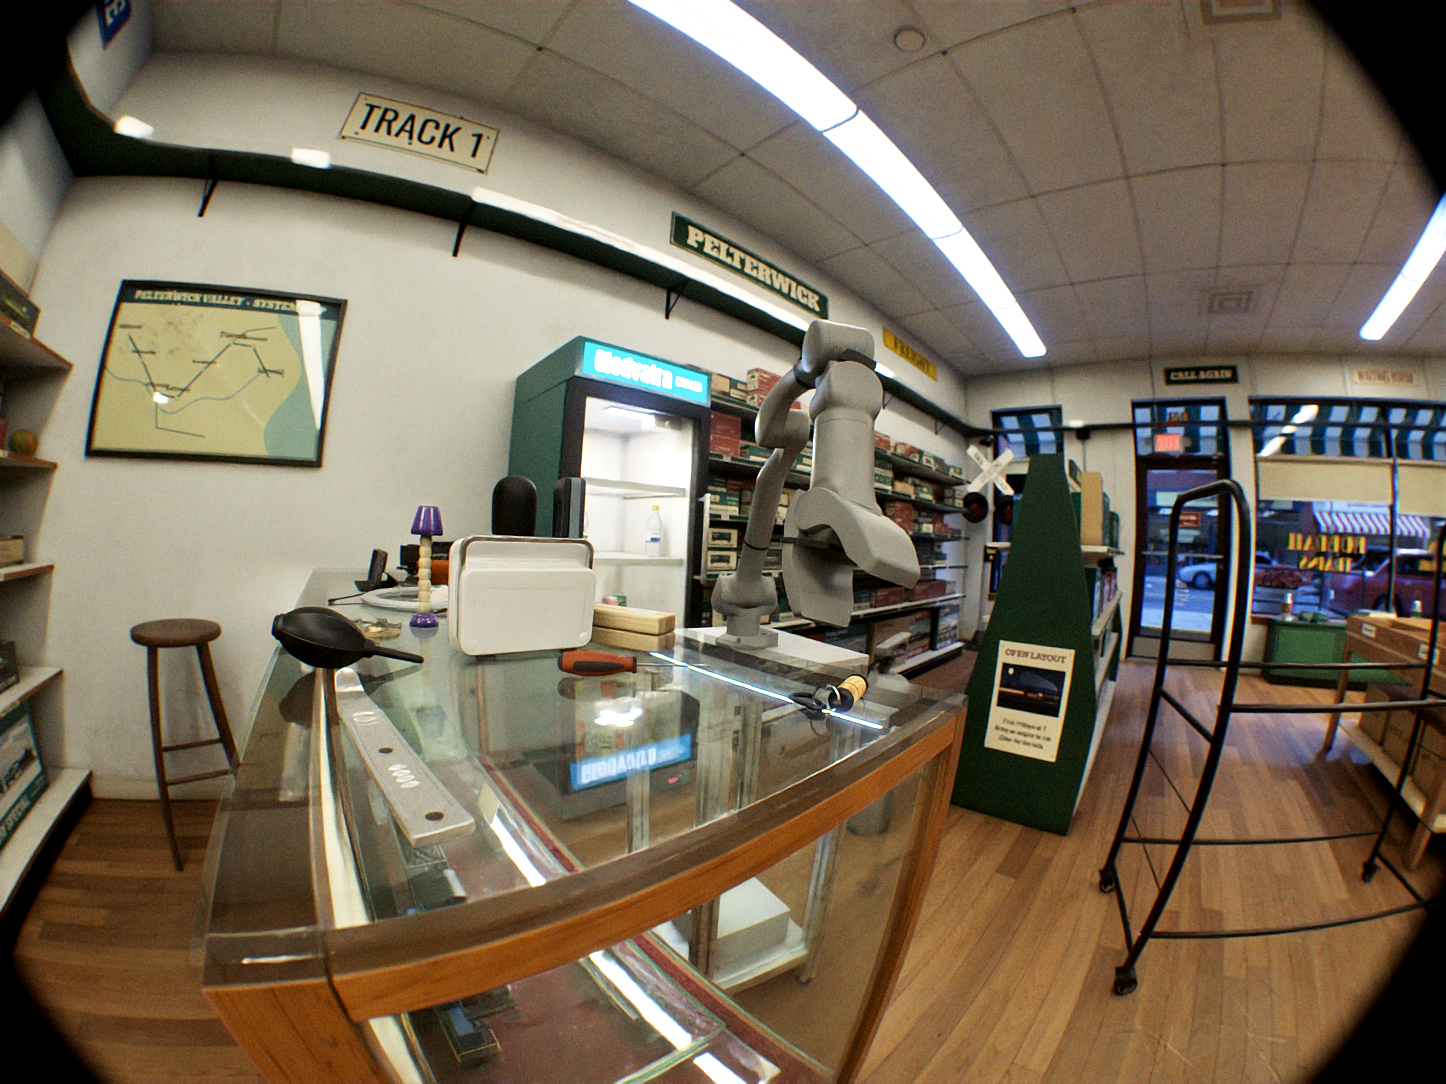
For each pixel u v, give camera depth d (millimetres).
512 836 1001
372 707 303
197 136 861
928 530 4006
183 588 1142
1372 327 1317
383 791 196
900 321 4168
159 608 1072
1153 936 600
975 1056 581
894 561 391
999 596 1699
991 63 1252
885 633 3540
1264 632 2765
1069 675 1465
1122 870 1082
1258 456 2878
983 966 857
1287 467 2643
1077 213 2081
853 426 478
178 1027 292
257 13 677
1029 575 1611
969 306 3637
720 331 2760
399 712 633
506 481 866
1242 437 2969
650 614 586
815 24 1265
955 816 1660
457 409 1839
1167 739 2001
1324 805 851
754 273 2929
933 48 1266
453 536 1860
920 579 4559
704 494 1929
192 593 1167
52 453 724
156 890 610
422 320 1701
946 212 2381
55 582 753
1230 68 623
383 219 1518
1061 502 1522
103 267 748
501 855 970
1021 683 1604
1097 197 1874
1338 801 811
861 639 3392
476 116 1680
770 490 807
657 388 1766
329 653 361
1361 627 1089
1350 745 1123
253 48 844
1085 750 1381
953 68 1346
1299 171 830
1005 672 1658
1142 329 3189
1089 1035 524
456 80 1491
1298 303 1774
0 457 432
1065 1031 564
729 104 1808
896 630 3652
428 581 615
